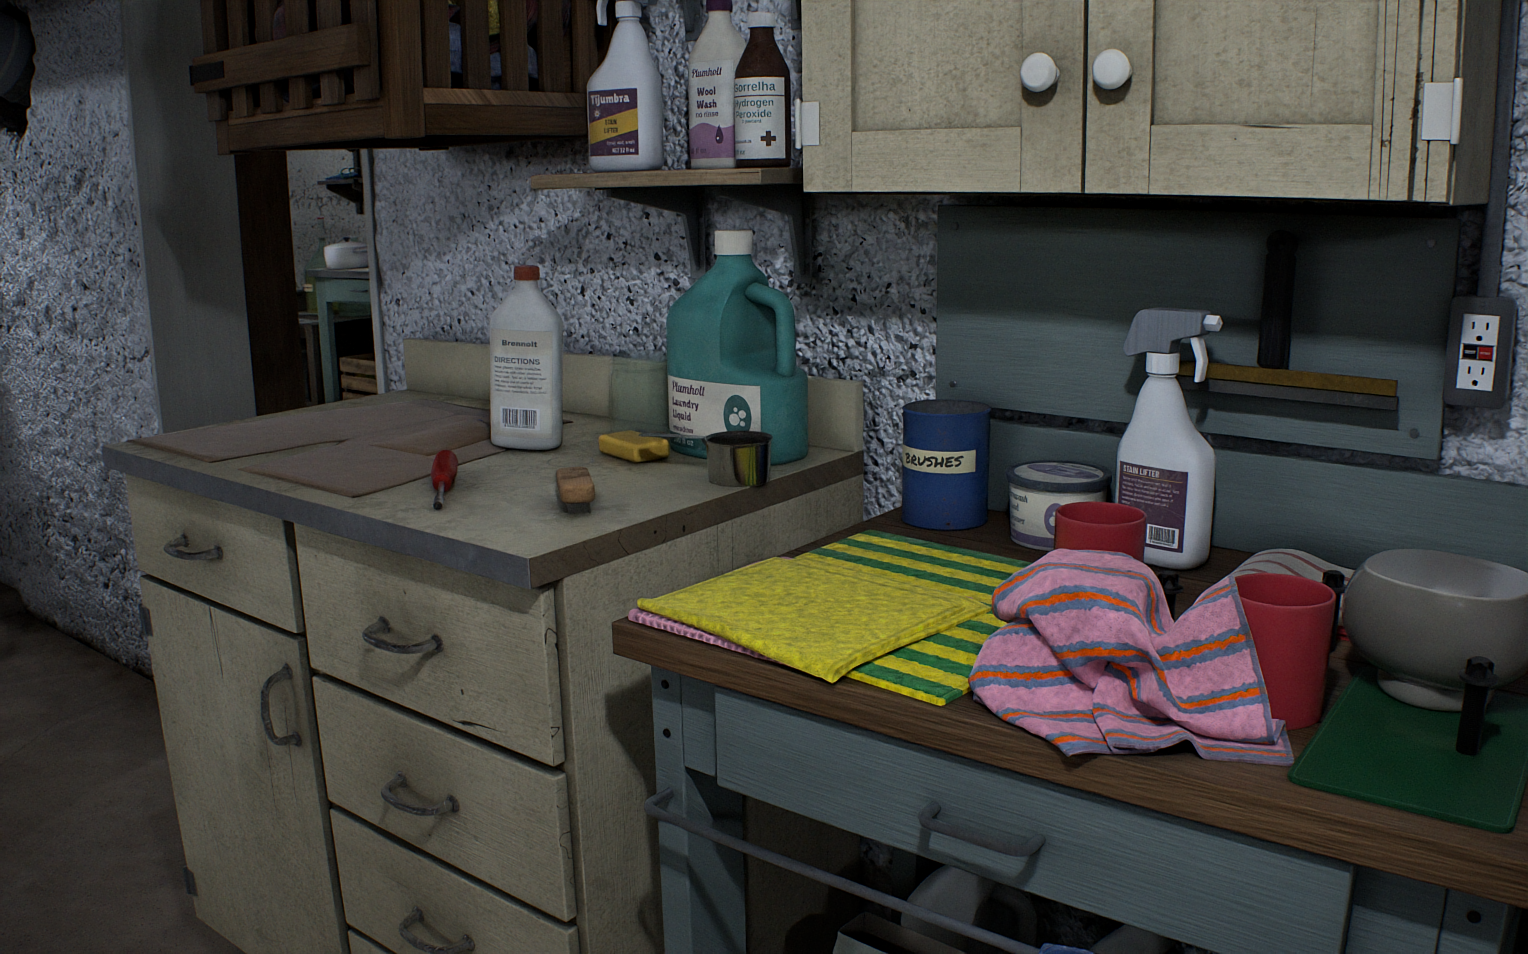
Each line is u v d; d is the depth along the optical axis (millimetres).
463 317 2100
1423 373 1175
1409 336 1176
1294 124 972
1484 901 742
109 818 2471
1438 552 963
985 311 1462
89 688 3146
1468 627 853
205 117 2827
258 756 1669
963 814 955
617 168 1601
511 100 1579
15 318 3371
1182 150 1033
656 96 1584
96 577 3303
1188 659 896
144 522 1749
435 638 1334
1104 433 1405
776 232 1665
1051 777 892
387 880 1519
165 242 2796
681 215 1710
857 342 1625
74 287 3049
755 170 1386
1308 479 1263
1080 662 907
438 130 1493
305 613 1505
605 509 1346
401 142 1929
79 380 3124
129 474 1751
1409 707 910
